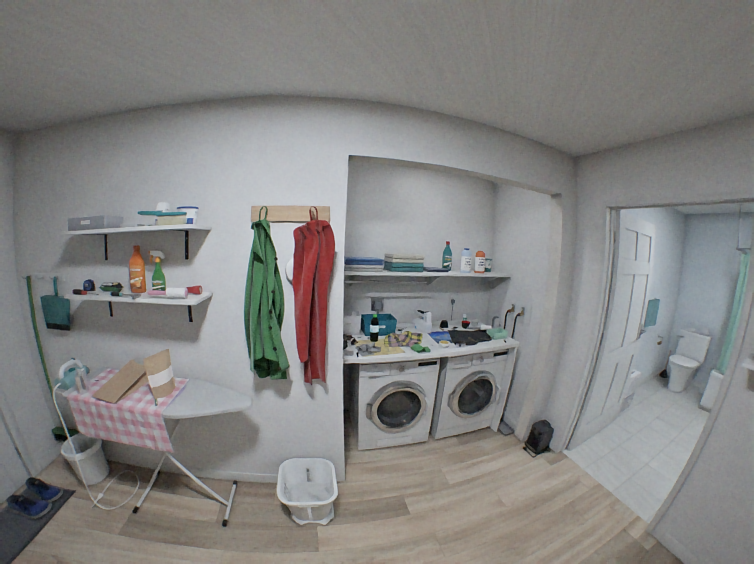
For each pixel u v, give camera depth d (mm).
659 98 666
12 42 334
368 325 2110
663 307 2300
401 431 1963
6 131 714
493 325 2491
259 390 1377
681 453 1194
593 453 1536
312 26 686
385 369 1851
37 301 968
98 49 515
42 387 1013
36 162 860
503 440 1958
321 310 1300
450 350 1853
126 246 1113
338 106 1269
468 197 2520
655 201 1033
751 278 559
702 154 725
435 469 1699
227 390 1210
